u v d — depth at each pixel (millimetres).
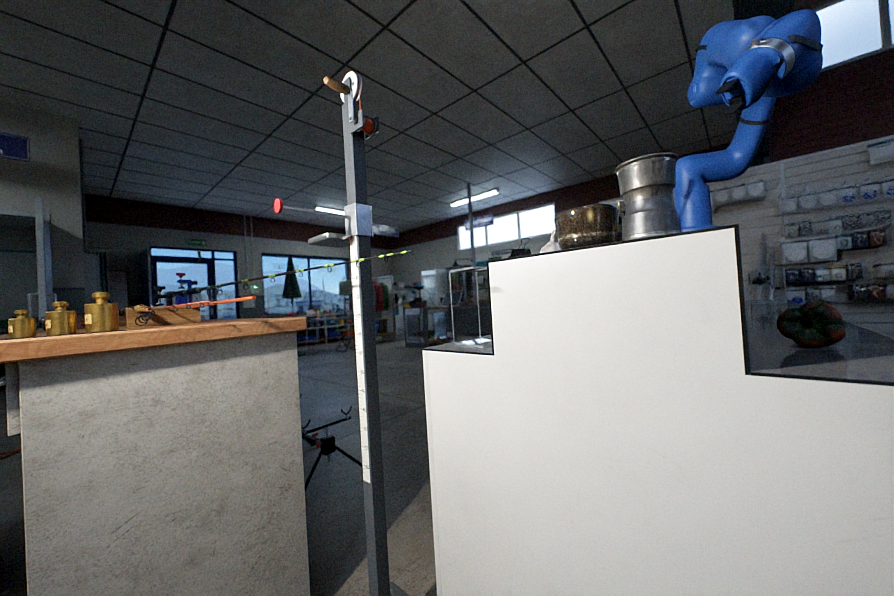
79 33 2612
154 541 732
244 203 6917
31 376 620
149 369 742
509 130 4540
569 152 5361
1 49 2719
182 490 773
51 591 623
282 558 925
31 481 613
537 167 5916
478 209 8469
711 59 719
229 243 7481
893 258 3189
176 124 3928
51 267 3510
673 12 2751
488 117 4182
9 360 584
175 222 6784
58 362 645
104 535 677
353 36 2800
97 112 3613
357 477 1785
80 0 2345
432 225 9697
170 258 6763
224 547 827
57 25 2531
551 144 5041
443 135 4569
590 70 3410
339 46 2899
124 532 699
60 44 2704
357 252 877
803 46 530
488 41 2943
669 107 4201
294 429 969
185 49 2831
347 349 7123
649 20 2818
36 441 620
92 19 2498
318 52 2952
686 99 4044
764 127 797
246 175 5510
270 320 911
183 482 775
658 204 525
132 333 703
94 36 2648
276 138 4378
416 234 10148
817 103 4710
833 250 3247
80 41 2684
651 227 522
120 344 689
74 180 3675
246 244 7738
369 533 876
